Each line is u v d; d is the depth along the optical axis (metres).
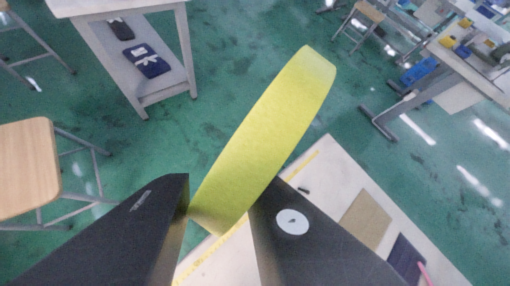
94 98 1.171
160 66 1.163
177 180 0.081
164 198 0.068
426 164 1.670
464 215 1.499
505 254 1.419
